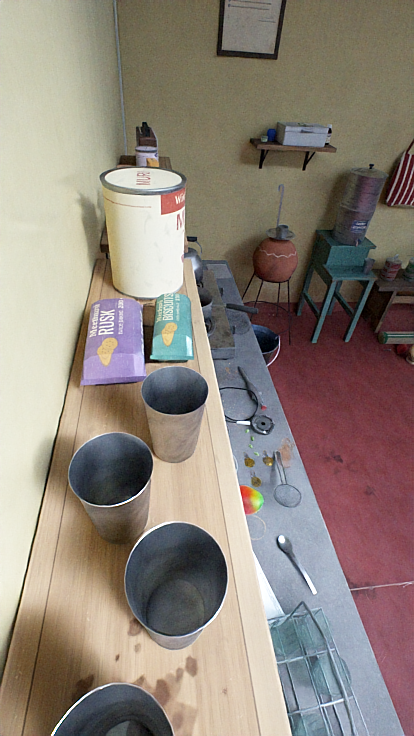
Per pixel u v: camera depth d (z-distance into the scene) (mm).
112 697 209
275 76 1985
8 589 294
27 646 285
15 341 328
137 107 2003
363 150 2297
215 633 299
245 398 1215
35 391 377
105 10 1187
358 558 1605
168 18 1779
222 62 1916
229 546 352
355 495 1838
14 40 354
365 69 2014
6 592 290
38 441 381
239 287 2884
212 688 273
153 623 300
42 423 396
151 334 602
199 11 1776
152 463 306
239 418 1147
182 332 521
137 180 589
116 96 1473
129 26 1782
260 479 988
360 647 717
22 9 381
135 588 263
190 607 311
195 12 1777
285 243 2315
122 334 503
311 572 815
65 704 262
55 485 389
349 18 1863
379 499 1829
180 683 274
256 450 1059
